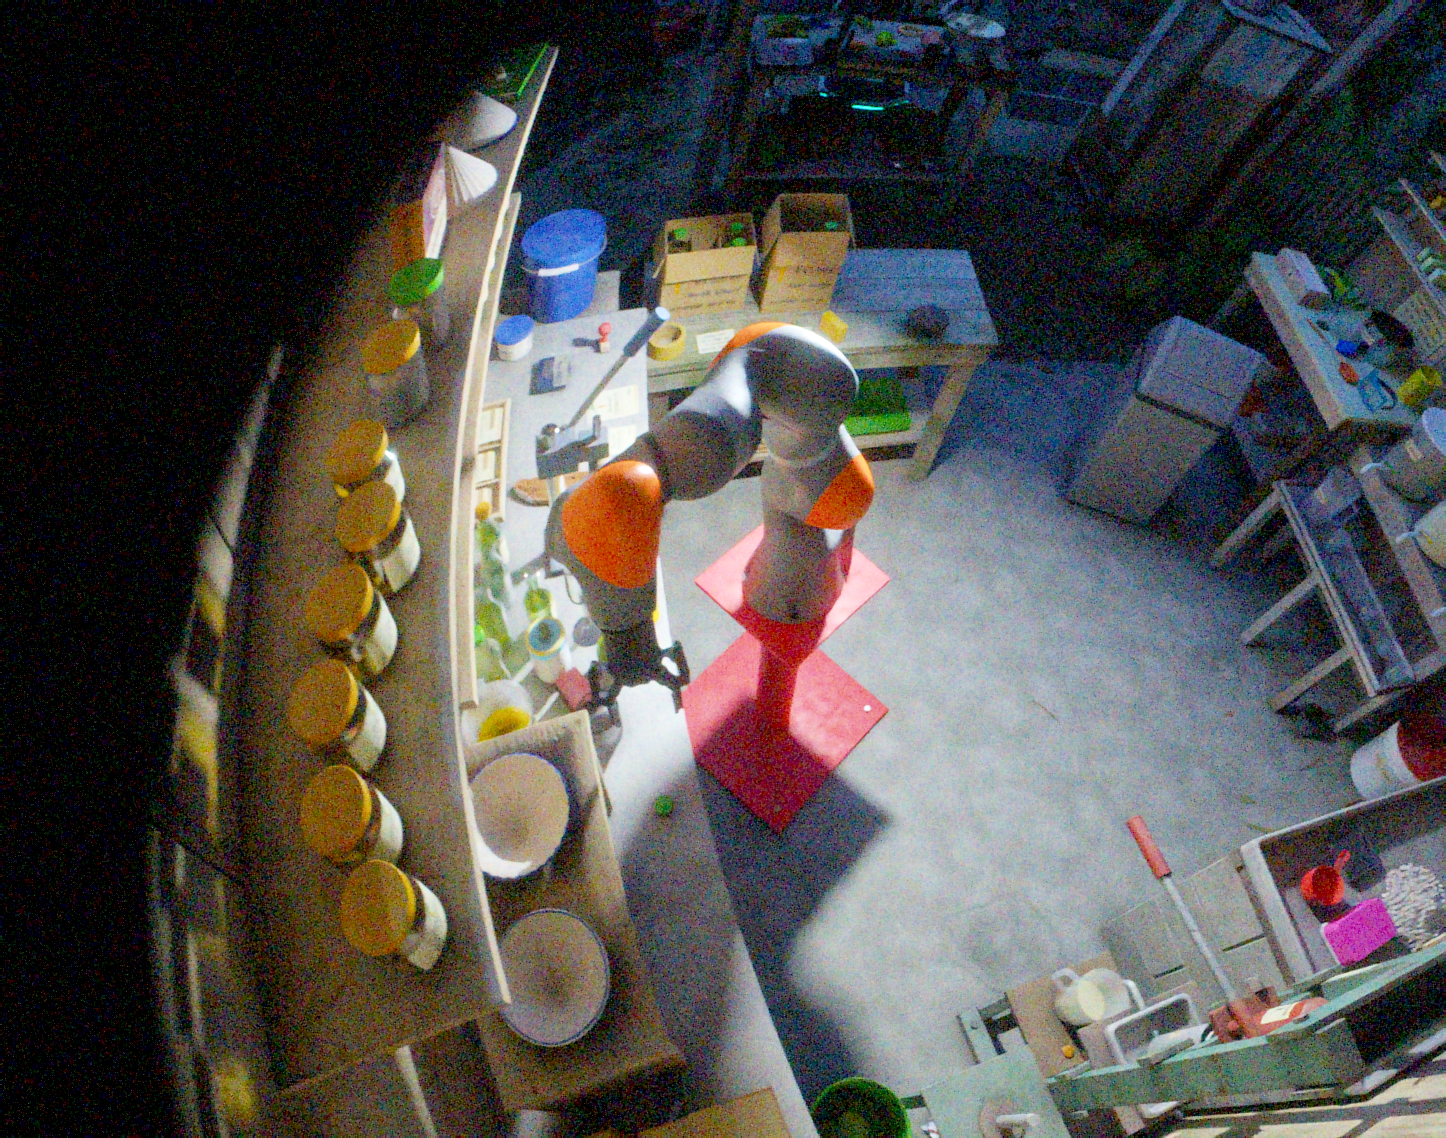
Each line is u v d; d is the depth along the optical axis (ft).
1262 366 10.633
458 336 1.595
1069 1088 5.887
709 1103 3.740
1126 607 9.866
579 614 3.751
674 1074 3.651
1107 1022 6.014
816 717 7.304
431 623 1.569
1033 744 8.714
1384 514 9.464
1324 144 10.200
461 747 1.643
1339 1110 6.484
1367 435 10.688
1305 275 9.031
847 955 7.031
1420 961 4.142
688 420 2.491
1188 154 10.310
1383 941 6.860
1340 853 7.021
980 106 10.400
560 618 3.665
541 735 2.731
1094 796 8.995
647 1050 2.794
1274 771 10.535
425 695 1.544
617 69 6.096
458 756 1.608
